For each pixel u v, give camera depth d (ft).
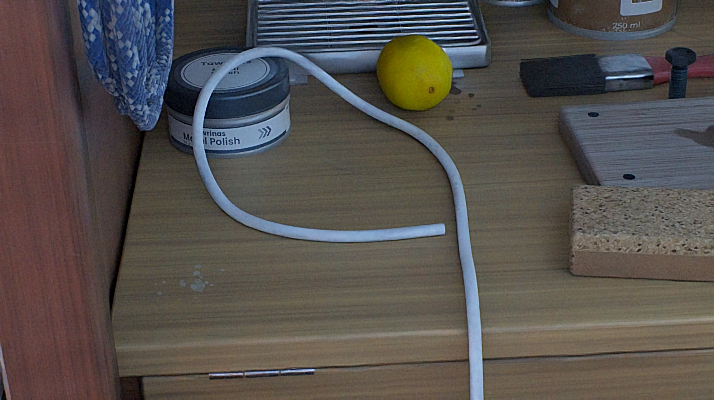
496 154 3.074
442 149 3.045
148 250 2.754
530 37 3.648
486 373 2.551
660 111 3.096
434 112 3.268
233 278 2.656
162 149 3.136
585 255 2.599
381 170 3.022
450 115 3.252
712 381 2.587
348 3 3.724
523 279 2.627
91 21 2.071
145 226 2.836
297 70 3.448
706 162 2.880
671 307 2.532
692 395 2.601
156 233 2.811
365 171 3.020
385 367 2.536
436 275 2.647
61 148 2.080
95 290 2.237
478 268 2.665
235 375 2.512
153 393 2.538
